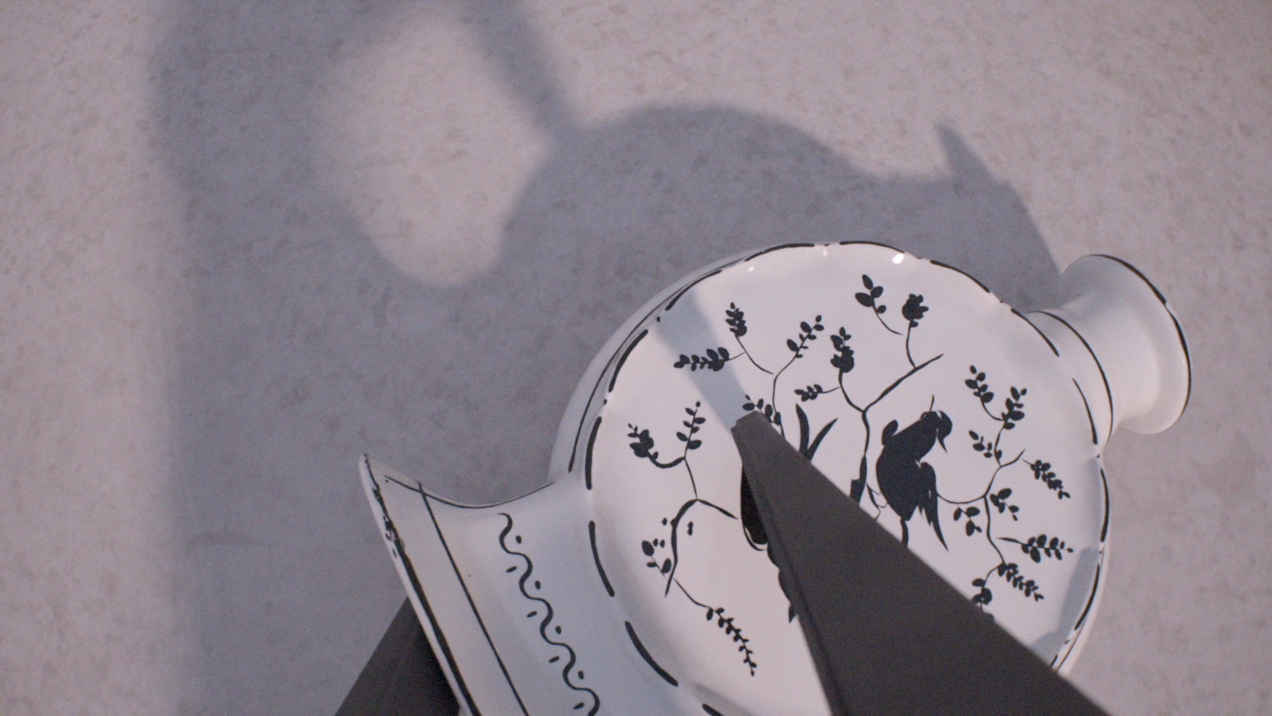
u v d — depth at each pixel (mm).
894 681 64
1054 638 134
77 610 174
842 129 208
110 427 189
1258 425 178
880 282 158
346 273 200
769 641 135
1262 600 164
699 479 145
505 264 199
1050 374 149
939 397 150
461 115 214
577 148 209
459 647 123
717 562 140
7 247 208
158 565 177
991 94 211
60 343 197
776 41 218
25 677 168
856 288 158
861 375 151
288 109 217
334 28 226
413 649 121
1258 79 213
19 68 232
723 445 147
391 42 223
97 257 205
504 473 182
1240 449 176
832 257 159
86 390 192
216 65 225
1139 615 165
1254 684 158
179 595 175
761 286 157
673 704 131
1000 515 142
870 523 89
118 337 197
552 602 136
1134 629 165
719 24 221
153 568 177
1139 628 164
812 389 150
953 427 148
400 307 196
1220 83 212
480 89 216
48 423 190
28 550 179
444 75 218
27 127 223
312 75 221
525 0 226
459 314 195
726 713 129
